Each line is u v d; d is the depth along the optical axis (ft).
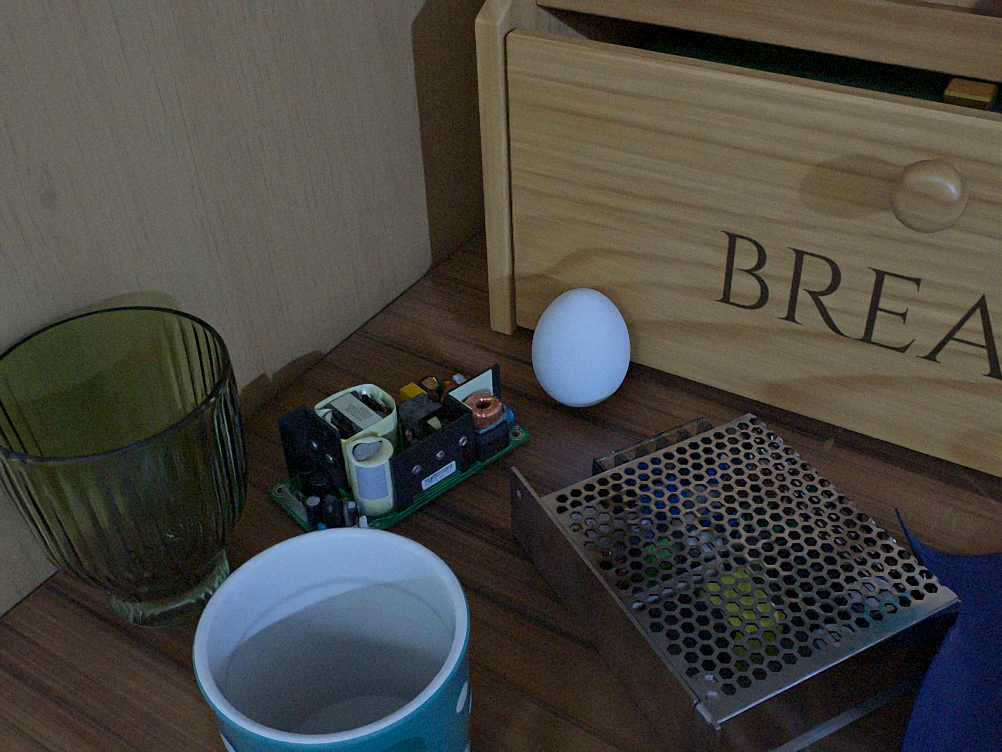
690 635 1.100
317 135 1.538
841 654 1.075
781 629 1.162
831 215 1.325
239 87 1.381
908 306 1.338
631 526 1.277
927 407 1.403
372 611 1.092
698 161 1.380
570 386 1.502
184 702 1.202
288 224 1.543
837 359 1.435
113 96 1.220
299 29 1.441
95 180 1.234
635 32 1.804
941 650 1.116
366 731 0.860
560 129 1.464
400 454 1.358
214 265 1.441
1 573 1.293
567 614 1.281
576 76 1.406
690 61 1.332
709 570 1.208
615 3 1.426
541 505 1.251
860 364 1.420
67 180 1.202
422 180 1.798
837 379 1.452
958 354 1.338
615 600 1.135
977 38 1.217
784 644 1.207
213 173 1.388
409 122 1.717
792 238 1.371
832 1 1.278
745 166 1.350
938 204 1.161
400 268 1.822
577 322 1.464
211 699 0.890
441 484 1.446
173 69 1.281
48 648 1.268
